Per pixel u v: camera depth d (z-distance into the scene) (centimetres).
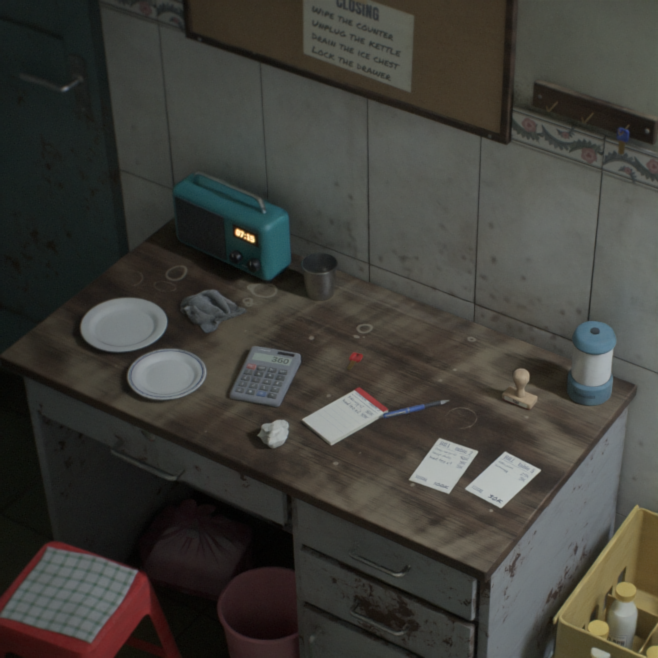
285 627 379.7
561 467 318.5
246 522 413.3
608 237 319.6
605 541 360.6
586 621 346.6
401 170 337.0
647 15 287.7
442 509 309.7
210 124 357.5
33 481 422.2
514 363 340.4
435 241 343.3
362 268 358.7
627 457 350.1
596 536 353.4
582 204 318.4
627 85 297.9
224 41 339.8
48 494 367.5
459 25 307.5
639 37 291.0
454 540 304.0
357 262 358.5
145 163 375.2
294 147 348.6
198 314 347.3
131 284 356.8
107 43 359.6
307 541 324.8
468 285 345.5
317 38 326.5
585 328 325.2
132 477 392.5
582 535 344.5
